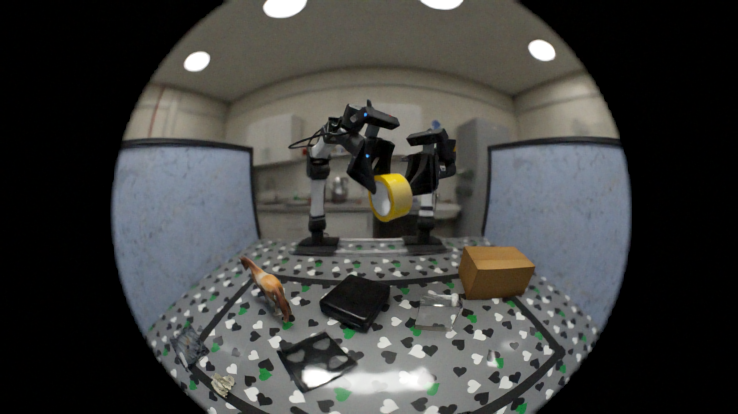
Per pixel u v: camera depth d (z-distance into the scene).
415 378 0.187
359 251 0.734
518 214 0.585
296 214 1.682
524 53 0.497
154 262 0.139
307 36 0.909
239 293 0.385
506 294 0.356
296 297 0.431
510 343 0.193
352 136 0.375
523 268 0.326
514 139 1.864
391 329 0.330
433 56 1.328
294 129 1.762
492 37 0.565
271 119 1.639
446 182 2.106
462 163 1.904
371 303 0.371
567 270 0.246
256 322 0.294
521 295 0.337
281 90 1.806
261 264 0.594
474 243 0.802
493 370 0.145
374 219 1.629
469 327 0.293
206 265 0.425
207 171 0.445
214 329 0.204
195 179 0.378
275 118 1.638
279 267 0.591
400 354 0.254
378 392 0.162
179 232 0.295
